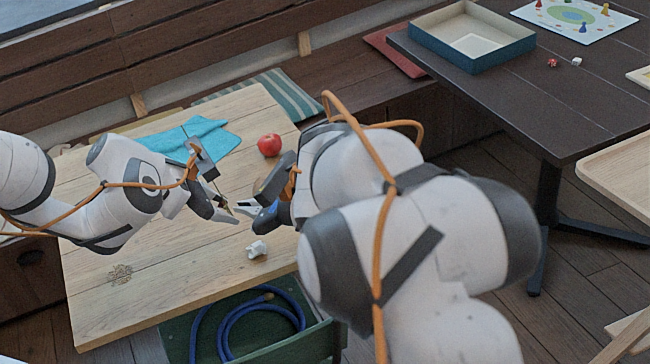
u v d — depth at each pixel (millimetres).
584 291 1882
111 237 1054
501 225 535
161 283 1355
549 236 2064
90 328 1308
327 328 1192
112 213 1032
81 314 1345
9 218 983
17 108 2299
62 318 2328
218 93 2369
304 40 2474
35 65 2273
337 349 1219
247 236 1398
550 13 1760
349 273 538
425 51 1778
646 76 1463
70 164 1793
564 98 1482
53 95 2306
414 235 536
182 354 1538
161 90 2473
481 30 1783
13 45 2146
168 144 1709
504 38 1725
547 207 1986
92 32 2195
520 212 539
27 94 2264
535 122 1445
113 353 2146
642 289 1840
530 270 545
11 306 2276
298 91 2254
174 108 2464
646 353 1697
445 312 512
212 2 2317
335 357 1249
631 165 1294
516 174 2307
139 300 1333
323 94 810
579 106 1449
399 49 1847
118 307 1333
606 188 1253
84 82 2364
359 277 535
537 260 541
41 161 907
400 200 564
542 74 1570
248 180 1543
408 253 529
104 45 2235
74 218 1057
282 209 1105
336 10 2407
